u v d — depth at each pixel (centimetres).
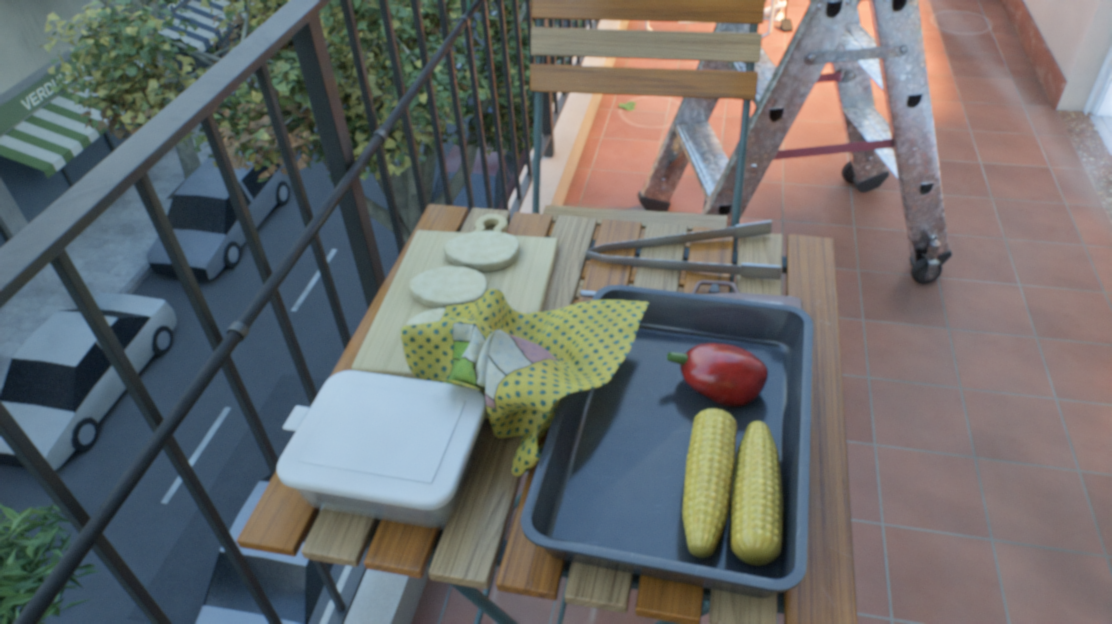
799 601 70.7
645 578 73.0
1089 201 233.6
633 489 79.9
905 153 186.7
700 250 108.2
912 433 174.1
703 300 93.2
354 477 75.3
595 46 148.0
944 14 334.7
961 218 230.2
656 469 81.6
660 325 96.5
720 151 207.7
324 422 80.3
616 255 108.2
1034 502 160.0
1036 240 221.3
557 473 79.5
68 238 65.5
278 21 95.7
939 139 262.3
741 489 74.4
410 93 129.1
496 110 184.8
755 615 70.0
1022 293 205.6
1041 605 144.3
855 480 165.7
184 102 81.1
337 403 82.2
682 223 154.1
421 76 133.4
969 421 175.8
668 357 86.9
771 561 71.2
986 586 147.4
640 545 75.3
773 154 182.5
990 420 175.8
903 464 168.2
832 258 105.7
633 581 74.3
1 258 62.7
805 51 166.6
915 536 155.6
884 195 240.3
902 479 165.4
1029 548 152.7
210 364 84.9
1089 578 147.7
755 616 69.9
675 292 94.4
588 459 82.9
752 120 177.4
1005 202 235.0
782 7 332.6
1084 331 194.6
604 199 245.2
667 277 104.3
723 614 70.2
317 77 104.2
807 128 271.1
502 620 95.1
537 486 74.9
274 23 95.3
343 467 76.1
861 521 158.6
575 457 83.2
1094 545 152.5
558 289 103.5
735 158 182.2
